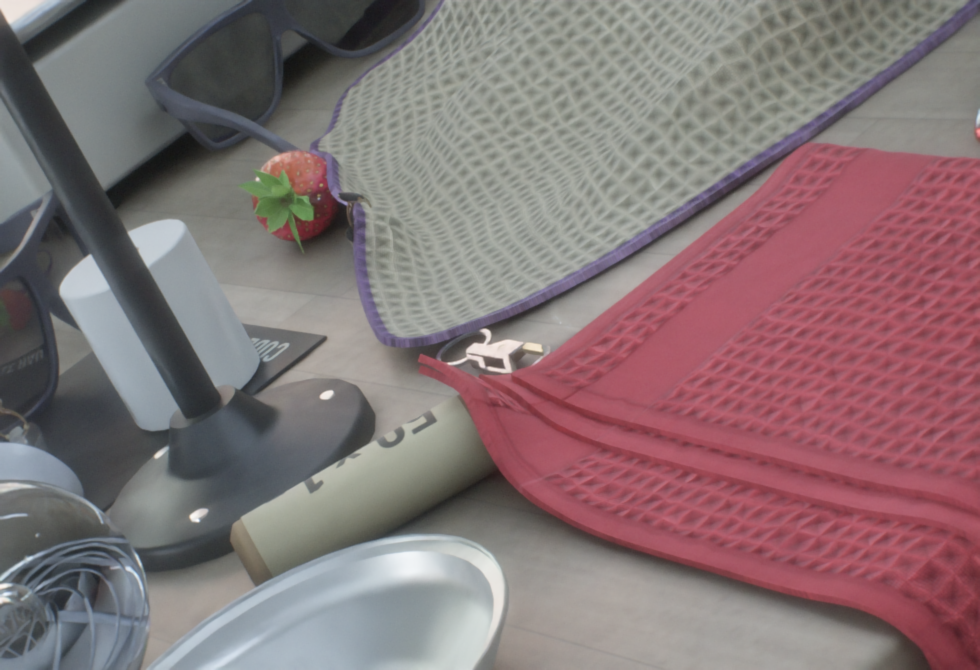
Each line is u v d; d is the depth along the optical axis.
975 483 0.668
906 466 0.692
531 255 0.947
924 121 0.901
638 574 0.729
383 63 1.210
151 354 0.878
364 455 0.810
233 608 0.769
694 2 1.035
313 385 0.917
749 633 0.678
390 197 1.064
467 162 1.038
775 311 0.805
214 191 1.188
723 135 0.937
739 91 0.943
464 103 1.063
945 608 0.648
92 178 0.855
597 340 0.844
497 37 1.140
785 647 0.665
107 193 1.235
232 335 0.968
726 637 0.681
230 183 1.188
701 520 0.728
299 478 0.861
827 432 0.727
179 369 0.878
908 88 0.931
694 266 0.857
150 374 0.957
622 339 0.836
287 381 0.961
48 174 0.851
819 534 0.694
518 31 1.070
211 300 0.962
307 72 1.281
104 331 0.953
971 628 0.647
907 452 0.698
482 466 0.811
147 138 1.225
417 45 1.200
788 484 0.718
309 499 0.806
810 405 0.744
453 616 0.735
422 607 0.746
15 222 1.129
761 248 0.846
